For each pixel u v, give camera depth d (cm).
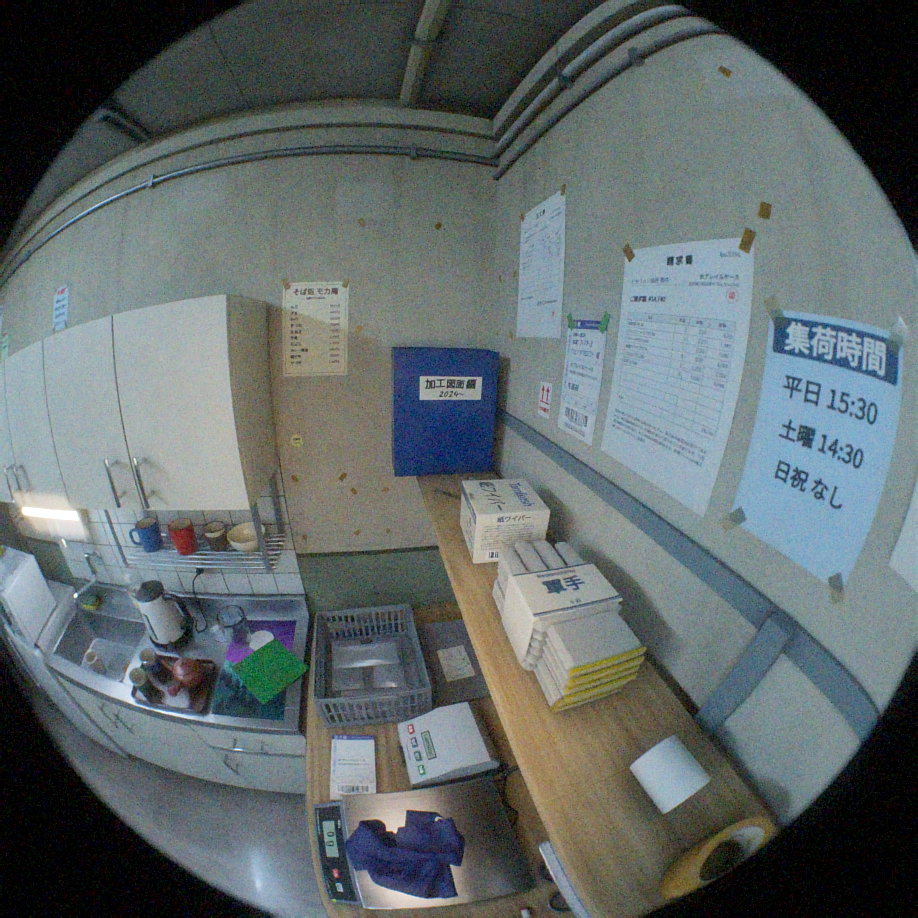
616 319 44.9
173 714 60.5
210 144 57.0
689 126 22.8
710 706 24.0
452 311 93.2
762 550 24.3
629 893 7.2
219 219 67.8
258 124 57.3
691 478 33.8
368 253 82.3
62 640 59.9
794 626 18.5
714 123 19.3
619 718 27.8
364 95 62.4
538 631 33.1
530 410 75.1
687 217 28.8
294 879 47.1
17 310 43.2
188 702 66.6
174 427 58.2
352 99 63.2
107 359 48.7
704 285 29.0
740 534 27.1
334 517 105.6
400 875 29.9
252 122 56.4
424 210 81.3
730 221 23.5
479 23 33.2
